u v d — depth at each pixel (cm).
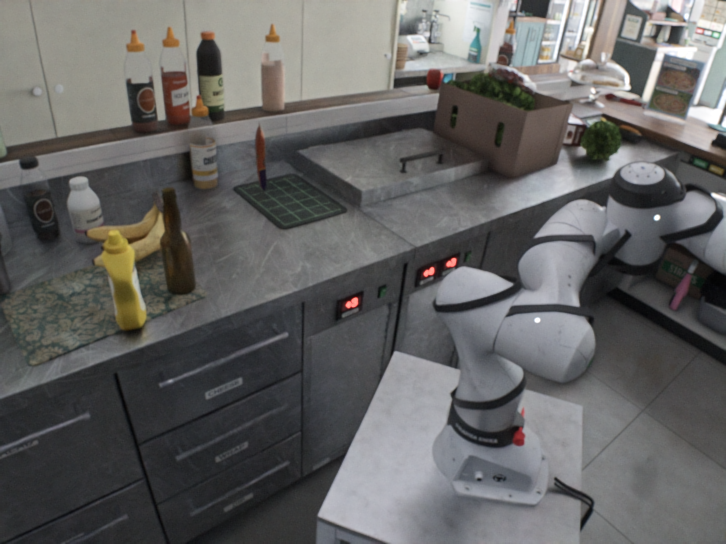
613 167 192.8
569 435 101.9
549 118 170.0
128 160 136.9
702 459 187.6
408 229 136.9
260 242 125.7
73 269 110.4
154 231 110.3
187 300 103.9
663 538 159.3
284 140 167.2
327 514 84.3
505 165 172.8
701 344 242.7
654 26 625.1
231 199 143.9
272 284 111.5
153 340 93.9
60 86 193.8
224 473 129.9
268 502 163.3
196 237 125.5
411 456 95.4
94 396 93.5
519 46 681.6
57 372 85.1
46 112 198.0
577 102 256.5
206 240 124.7
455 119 186.2
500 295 73.7
